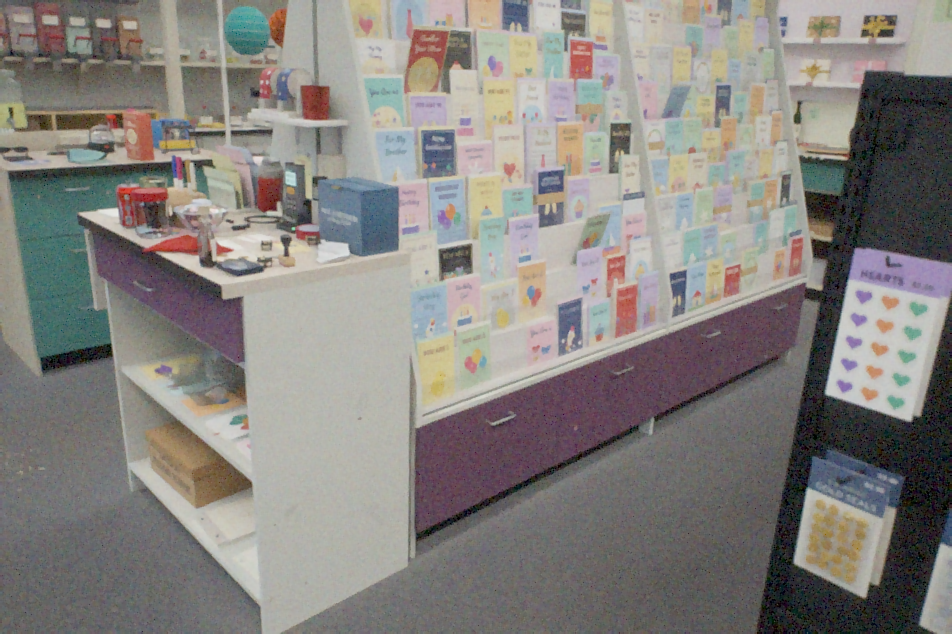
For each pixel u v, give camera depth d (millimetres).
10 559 2095
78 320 3299
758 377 3563
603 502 2484
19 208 3030
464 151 2177
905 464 1034
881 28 4809
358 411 1854
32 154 3399
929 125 934
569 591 2055
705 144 3083
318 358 1729
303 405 1734
